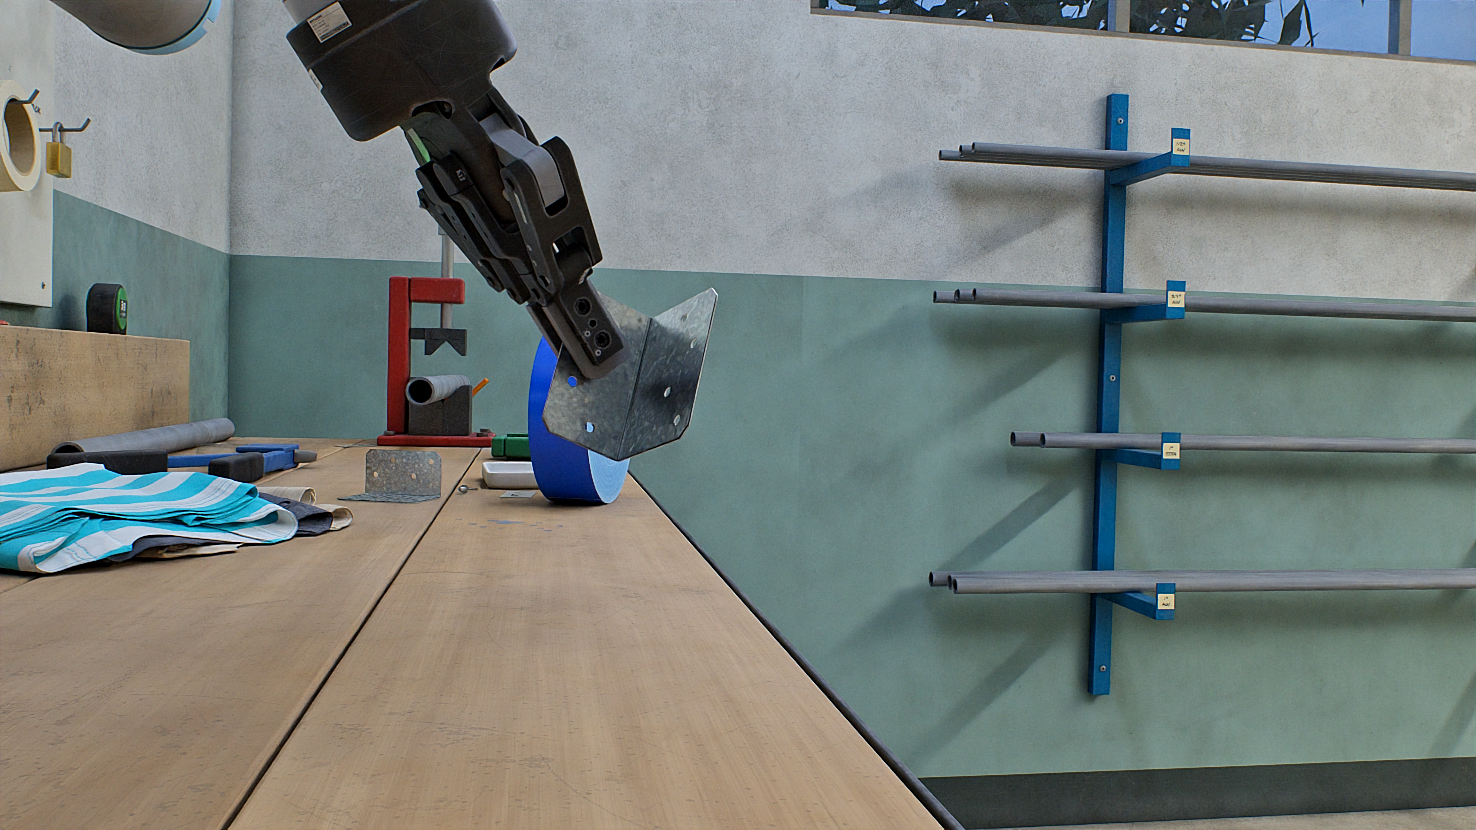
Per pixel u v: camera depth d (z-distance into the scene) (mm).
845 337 2616
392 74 441
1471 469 2883
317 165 2423
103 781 319
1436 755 2891
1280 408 2793
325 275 2432
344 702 401
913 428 2647
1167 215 2732
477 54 451
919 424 2649
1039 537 2704
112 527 669
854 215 2611
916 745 2671
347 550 728
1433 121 2838
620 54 2517
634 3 2519
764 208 2577
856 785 332
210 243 2258
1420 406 2855
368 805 307
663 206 2542
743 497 2589
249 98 2398
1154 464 2457
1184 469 2758
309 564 674
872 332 2625
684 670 456
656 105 2533
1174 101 2726
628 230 2531
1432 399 2859
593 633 516
